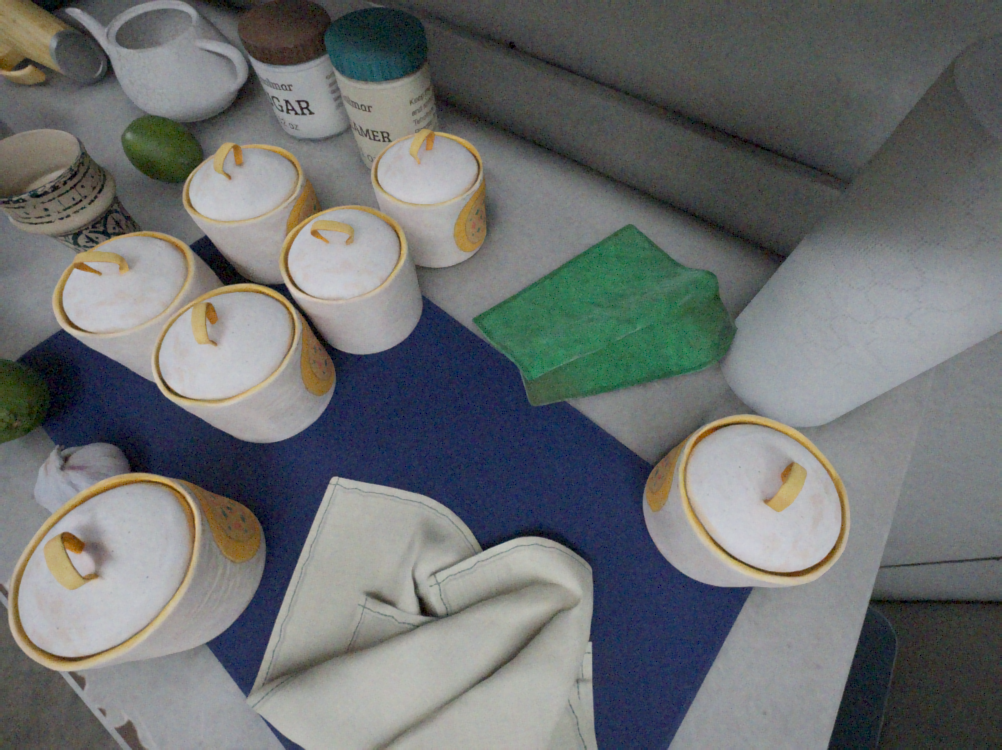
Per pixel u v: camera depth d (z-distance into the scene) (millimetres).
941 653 709
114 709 274
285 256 337
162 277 317
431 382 371
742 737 270
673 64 391
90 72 554
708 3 345
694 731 271
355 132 457
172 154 442
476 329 400
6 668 1048
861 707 691
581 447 347
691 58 379
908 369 267
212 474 336
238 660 282
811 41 326
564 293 414
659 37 382
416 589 293
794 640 293
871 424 361
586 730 260
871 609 718
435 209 366
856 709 697
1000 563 613
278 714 252
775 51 343
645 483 334
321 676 260
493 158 503
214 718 272
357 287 318
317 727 249
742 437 265
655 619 294
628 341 390
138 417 356
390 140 446
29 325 400
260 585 302
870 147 353
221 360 283
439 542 300
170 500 250
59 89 556
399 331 374
